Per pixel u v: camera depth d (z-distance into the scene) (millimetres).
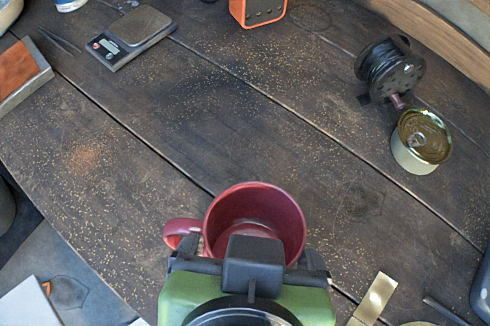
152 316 338
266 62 491
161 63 488
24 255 1200
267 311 163
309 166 418
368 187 407
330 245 376
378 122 449
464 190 406
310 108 456
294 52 502
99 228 379
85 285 1166
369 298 347
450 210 394
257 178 410
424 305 342
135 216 386
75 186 401
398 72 382
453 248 371
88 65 488
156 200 396
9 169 409
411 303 344
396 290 351
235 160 420
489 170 421
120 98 460
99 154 421
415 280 356
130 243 372
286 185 407
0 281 1142
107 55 474
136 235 377
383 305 343
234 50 500
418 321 332
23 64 462
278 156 424
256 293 185
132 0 559
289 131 440
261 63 490
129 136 433
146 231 379
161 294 184
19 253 1202
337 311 343
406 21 520
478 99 482
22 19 555
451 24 462
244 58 493
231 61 490
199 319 165
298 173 414
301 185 407
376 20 549
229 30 520
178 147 427
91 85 470
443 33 480
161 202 395
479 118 463
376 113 456
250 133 437
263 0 484
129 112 449
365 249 373
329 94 468
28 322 334
